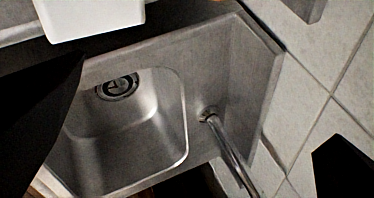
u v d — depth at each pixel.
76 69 0.058
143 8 0.189
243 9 0.381
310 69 0.307
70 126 0.605
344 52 0.256
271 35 0.352
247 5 0.378
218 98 0.505
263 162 0.512
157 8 0.389
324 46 0.276
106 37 0.359
